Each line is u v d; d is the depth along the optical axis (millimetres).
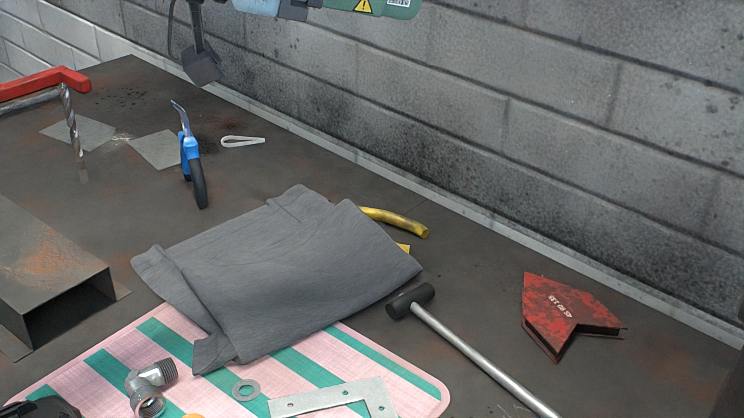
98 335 686
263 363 657
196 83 556
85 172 899
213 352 660
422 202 888
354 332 692
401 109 908
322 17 938
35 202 869
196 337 682
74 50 1470
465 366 663
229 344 658
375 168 986
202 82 556
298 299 716
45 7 1482
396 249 767
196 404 616
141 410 603
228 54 1113
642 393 641
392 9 526
